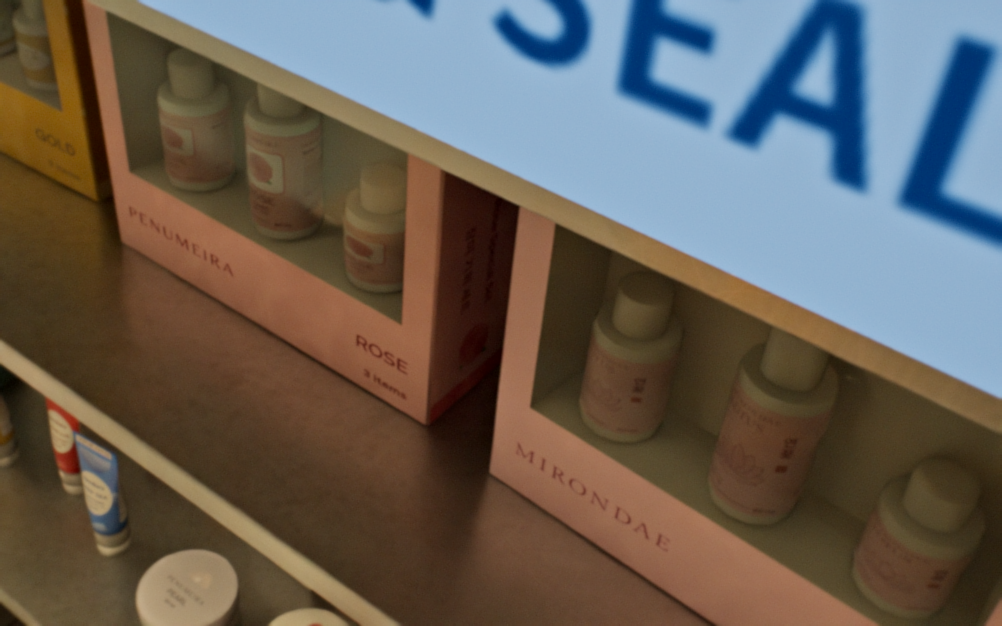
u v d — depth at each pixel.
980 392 0.226
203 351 0.551
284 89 0.314
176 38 0.333
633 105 0.243
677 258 0.257
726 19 0.220
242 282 0.559
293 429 0.514
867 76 0.208
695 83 0.231
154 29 0.337
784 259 0.239
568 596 0.453
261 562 0.792
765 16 0.215
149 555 0.789
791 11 0.211
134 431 0.506
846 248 0.228
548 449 0.466
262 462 0.497
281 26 0.301
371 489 0.490
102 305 0.572
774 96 0.222
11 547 0.785
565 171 0.264
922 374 0.232
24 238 0.611
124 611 0.751
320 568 0.455
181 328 0.563
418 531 0.473
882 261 0.225
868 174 0.217
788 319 0.246
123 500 0.758
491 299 0.519
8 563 0.774
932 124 0.205
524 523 0.481
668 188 0.248
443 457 0.508
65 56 0.588
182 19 0.326
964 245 0.212
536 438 0.467
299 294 0.533
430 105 0.281
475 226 0.474
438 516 0.481
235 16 0.310
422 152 0.292
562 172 0.265
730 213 0.241
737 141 0.232
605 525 0.464
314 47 0.297
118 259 0.603
